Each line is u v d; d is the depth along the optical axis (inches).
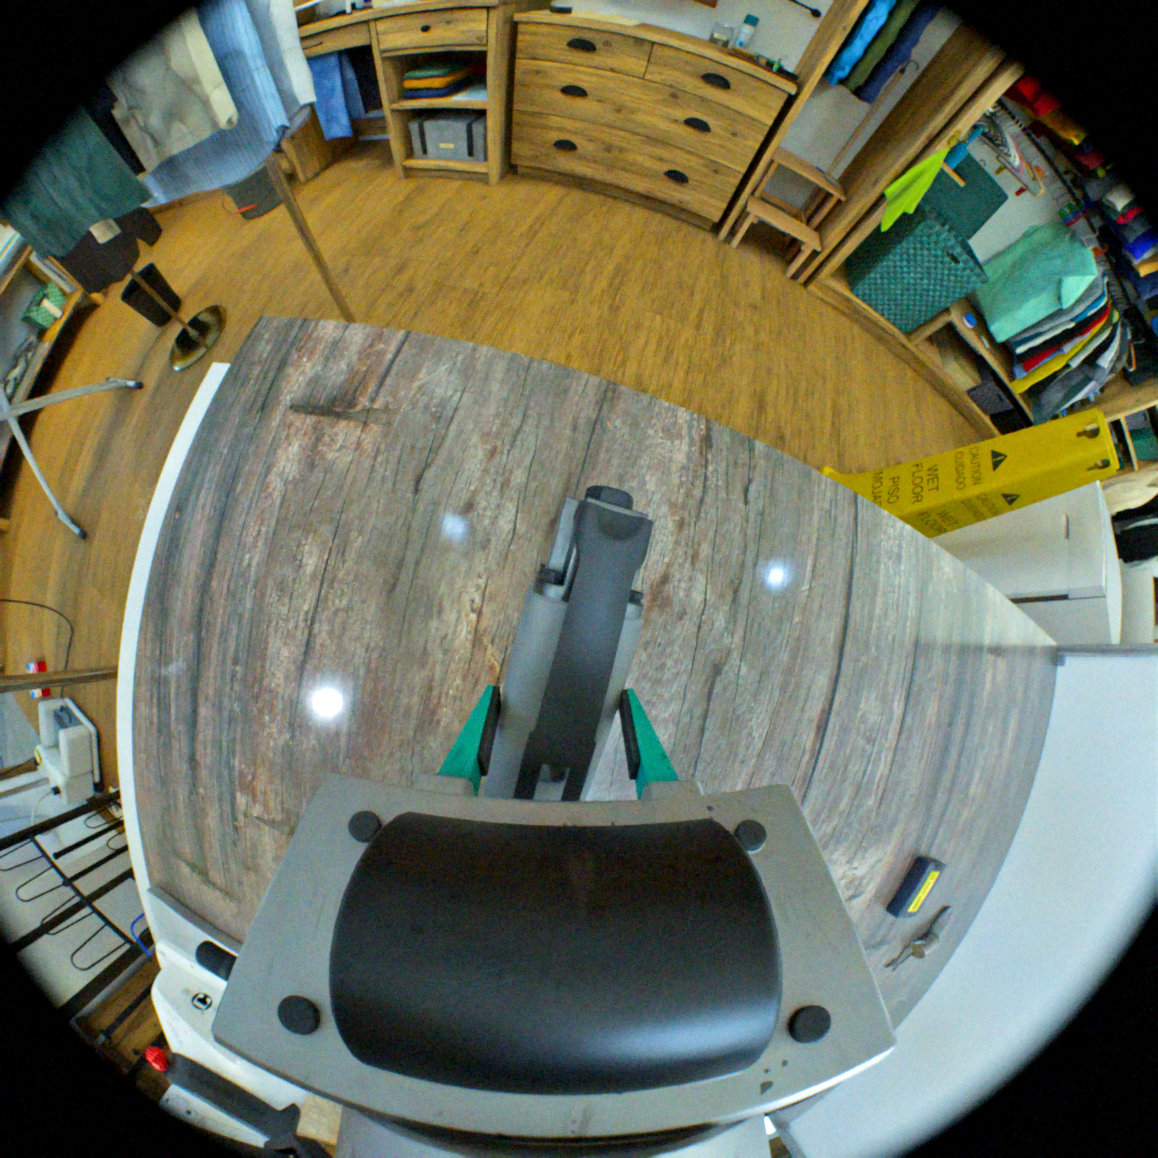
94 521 29.72
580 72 22.88
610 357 41.76
